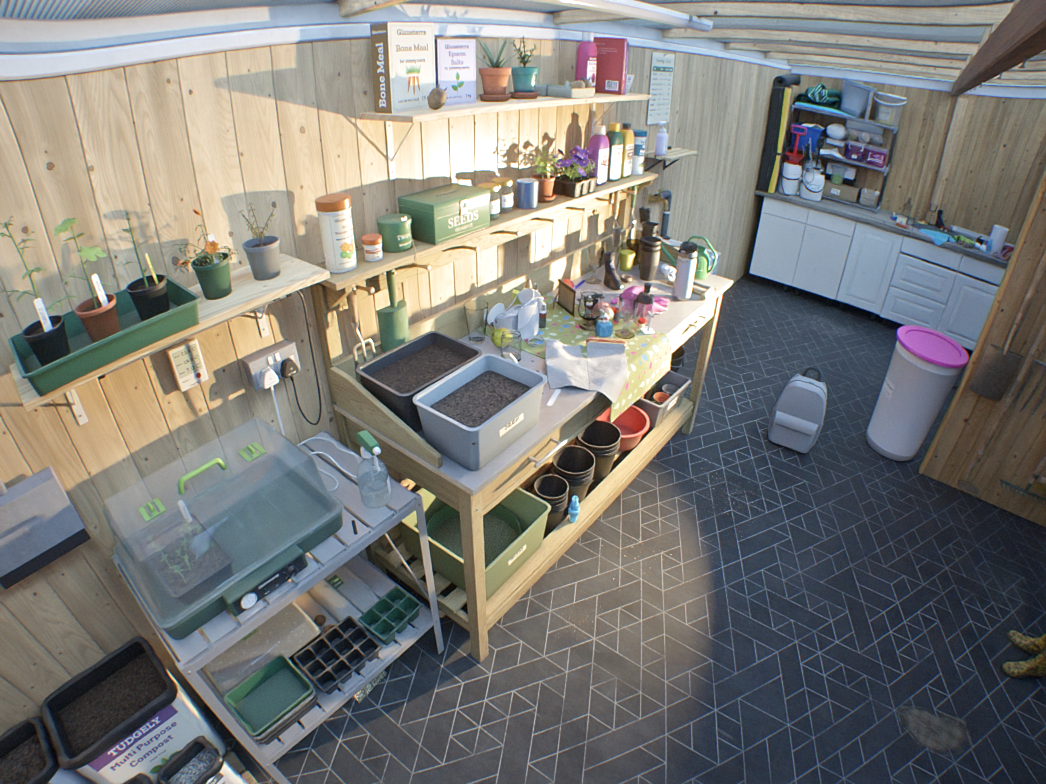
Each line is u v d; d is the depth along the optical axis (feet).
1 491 3.191
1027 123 11.145
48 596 3.807
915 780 4.826
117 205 3.410
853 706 5.702
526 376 5.292
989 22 3.656
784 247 15.461
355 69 4.527
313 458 5.449
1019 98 11.035
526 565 6.851
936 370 8.320
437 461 4.810
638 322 7.071
